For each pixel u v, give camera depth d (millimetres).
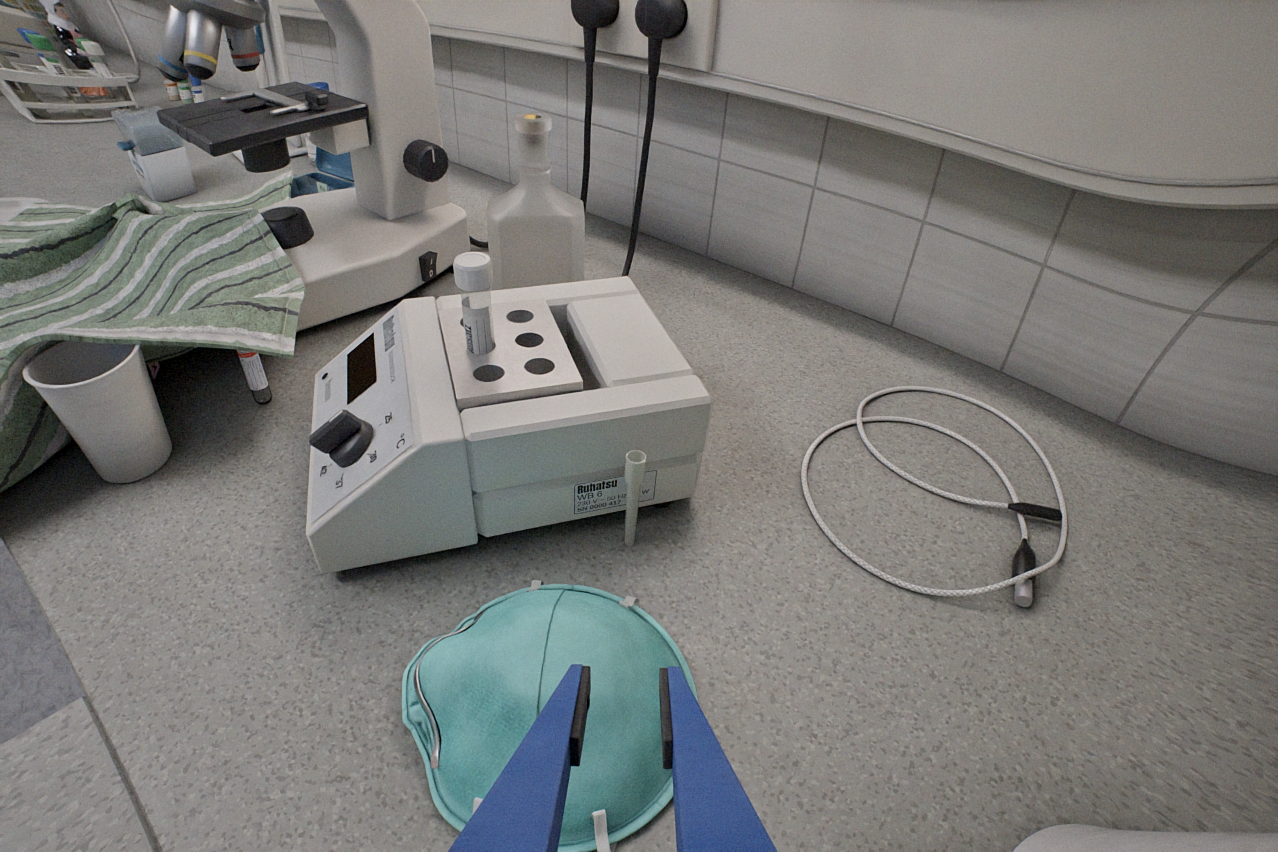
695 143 643
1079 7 366
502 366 371
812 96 491
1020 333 520
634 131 685
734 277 664
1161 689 325
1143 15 356
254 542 387
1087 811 279
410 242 587
